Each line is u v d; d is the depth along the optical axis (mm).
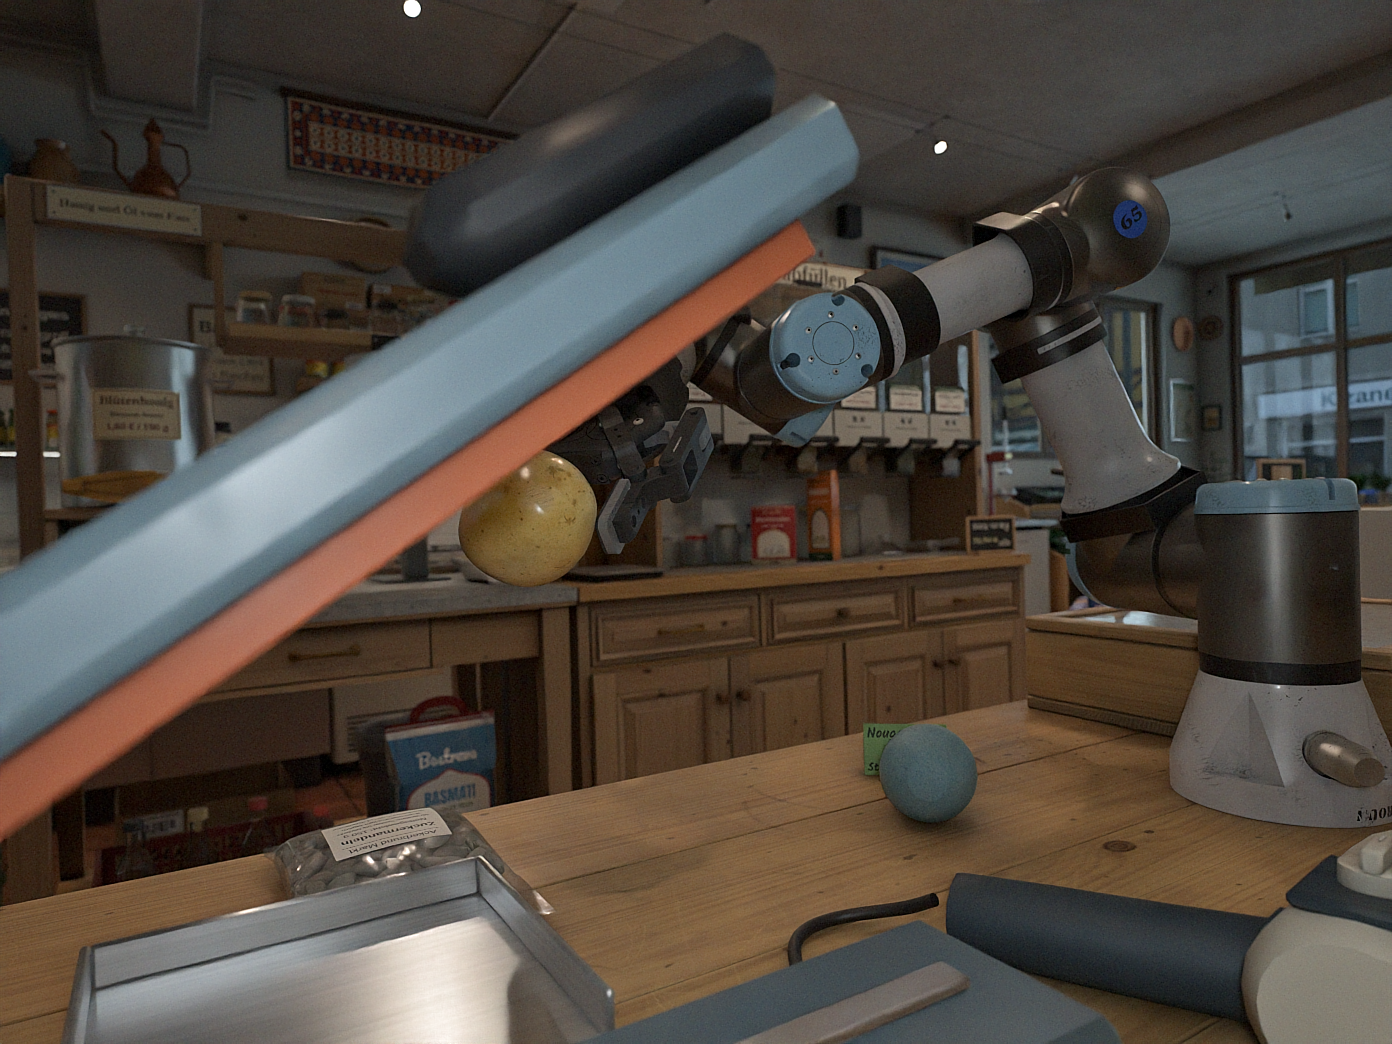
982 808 574
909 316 538
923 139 4911
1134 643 755
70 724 145
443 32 3690
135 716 150
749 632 2246
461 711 2008
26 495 1811
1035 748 709
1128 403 667
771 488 2861
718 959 390
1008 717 815
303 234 2088
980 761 678
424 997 270
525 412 186
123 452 1678
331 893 317
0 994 378
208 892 477
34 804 143
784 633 2301
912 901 404
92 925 442
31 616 129
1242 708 556
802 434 643
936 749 530
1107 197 551
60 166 3421
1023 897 365
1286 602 542
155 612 137
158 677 152
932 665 2551
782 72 4113
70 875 2088
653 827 556
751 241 199
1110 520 660
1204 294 7788
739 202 194
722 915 432
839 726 2371
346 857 454
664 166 195
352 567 168
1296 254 7151
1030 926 357
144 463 1693
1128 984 338
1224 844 502
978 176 5490
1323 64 4193
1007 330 666
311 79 4047
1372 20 3815
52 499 3589
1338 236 6877
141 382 1692
